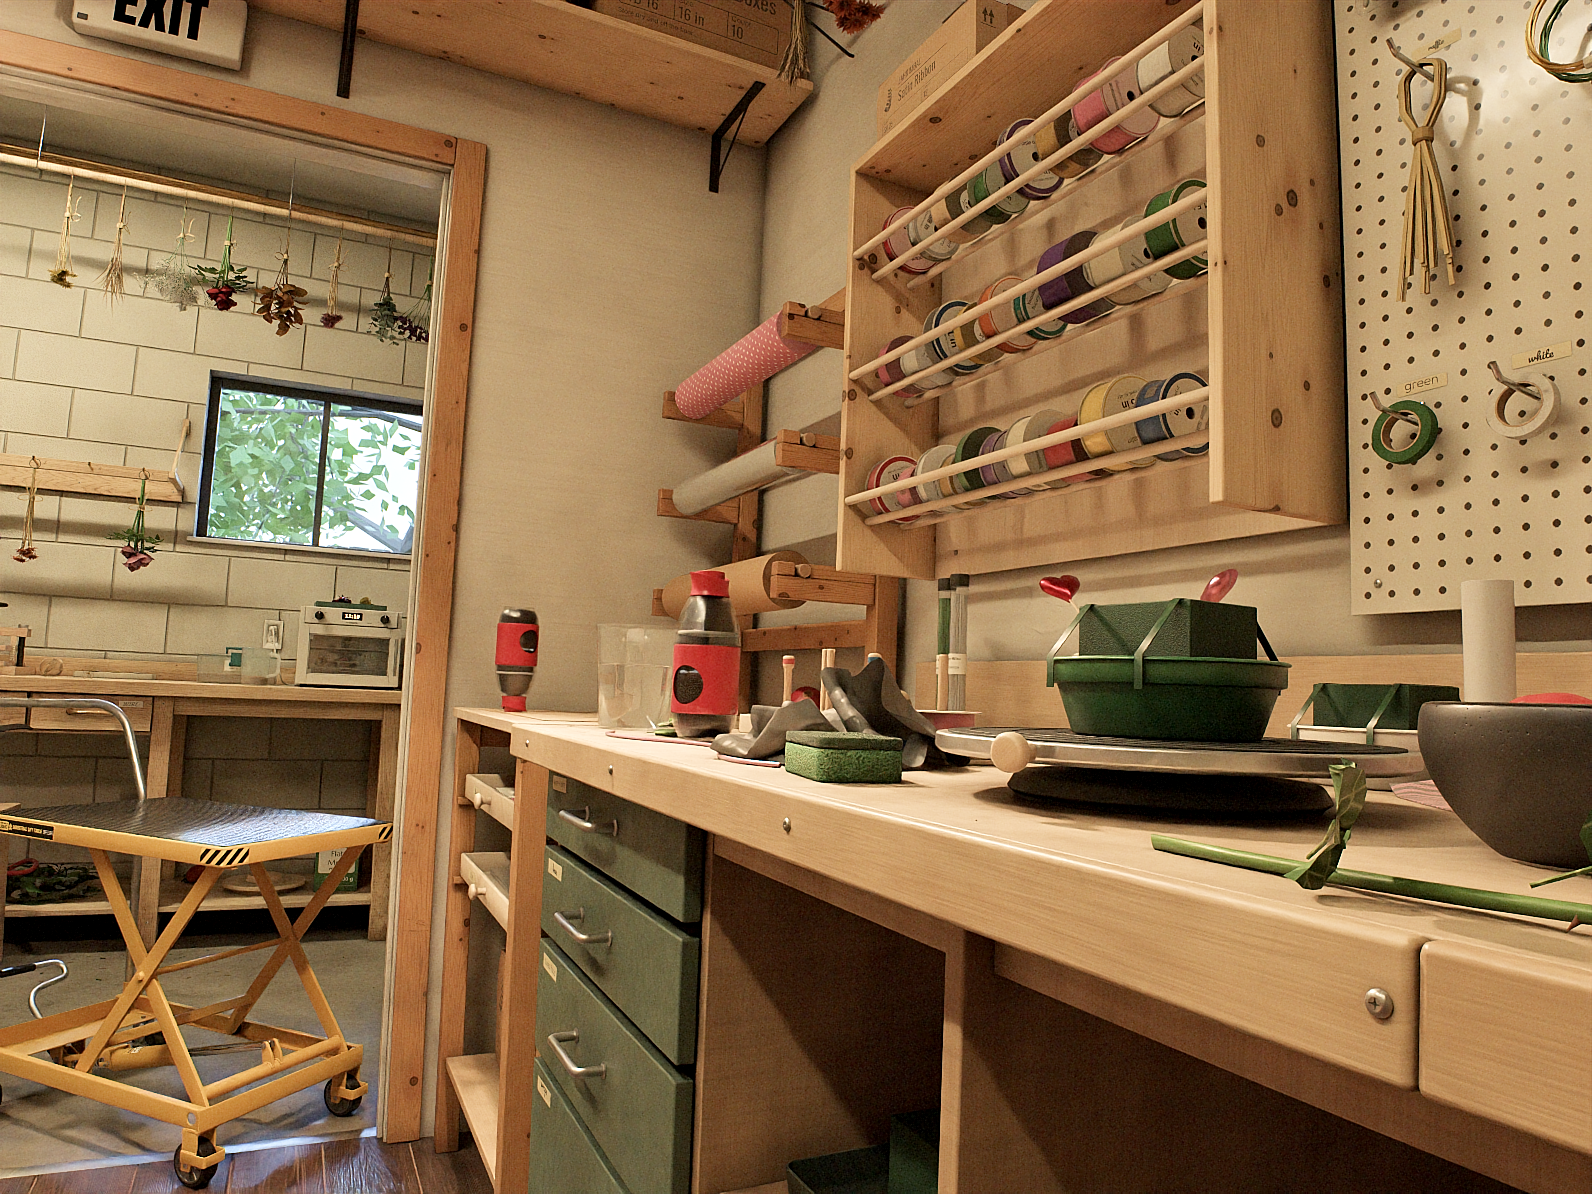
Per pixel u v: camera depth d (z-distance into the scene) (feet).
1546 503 2.805
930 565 5.672
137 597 12.623
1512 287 2.925
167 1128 6.684
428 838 6.925
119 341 12.694
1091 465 3.936
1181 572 4.157
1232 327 3.257
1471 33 3.072
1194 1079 2.060
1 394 12.084
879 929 3.321
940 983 3.413
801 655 7.213
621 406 7.795
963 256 5.264
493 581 7.282
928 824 1.648
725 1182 3.028
